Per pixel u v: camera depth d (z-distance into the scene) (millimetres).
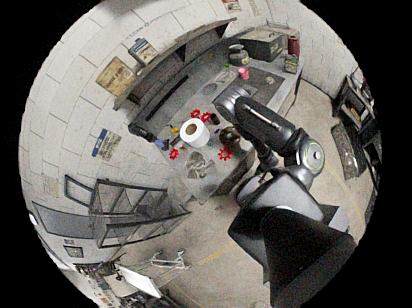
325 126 944
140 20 249
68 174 469
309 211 115
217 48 688
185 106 898
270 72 648
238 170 790
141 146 922
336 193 643
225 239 1193
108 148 693
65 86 207
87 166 609
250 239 148
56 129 275
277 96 578
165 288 1103
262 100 616
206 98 827
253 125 241
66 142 385
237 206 1288
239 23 555
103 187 826
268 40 468
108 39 231
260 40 500
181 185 1192
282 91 568
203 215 1430
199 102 844
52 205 302
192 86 839
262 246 133
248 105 241
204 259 1179
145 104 721
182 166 727
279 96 571
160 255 1454
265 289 556
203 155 670
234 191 1366
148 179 1236
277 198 153
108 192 903
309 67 887
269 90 611
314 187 885
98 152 639
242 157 582
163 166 1282
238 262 986
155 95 697
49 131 221
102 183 740
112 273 1643
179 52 559
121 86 407
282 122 196
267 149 390
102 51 266
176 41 458
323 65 566
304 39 470
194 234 1382
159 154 1129
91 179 684
